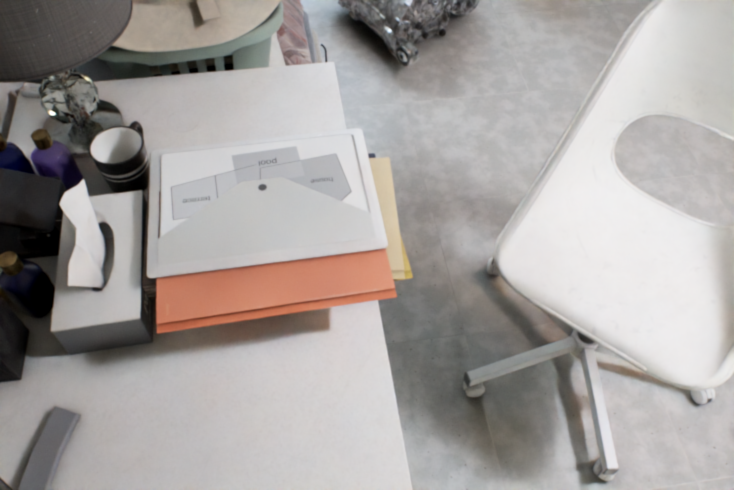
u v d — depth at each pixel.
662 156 2.171
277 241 0.923
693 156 2.173
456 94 2.329
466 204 2.036
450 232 1.972
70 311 0.883
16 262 0.882
